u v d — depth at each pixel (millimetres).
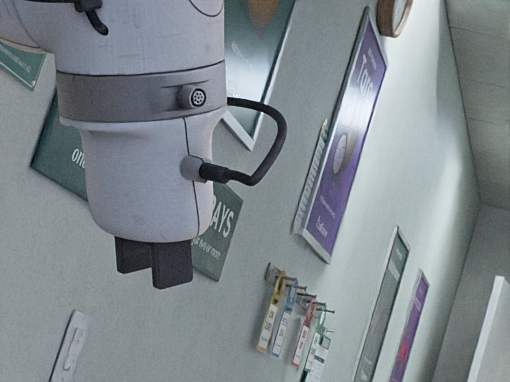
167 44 496
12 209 1529
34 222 1598
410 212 4762
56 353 1776
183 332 2338
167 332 2244
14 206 1532
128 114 501
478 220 7420
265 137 2543
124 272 564
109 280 1904
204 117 513
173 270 540
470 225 7171
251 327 2828
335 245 3448
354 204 3641
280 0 2370
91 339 1893
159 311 2171
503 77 4889
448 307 7139
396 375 5529
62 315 1762
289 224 2931
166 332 2239
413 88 4120
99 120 505
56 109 1549
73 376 1861
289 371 3351
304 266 3202
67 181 1634
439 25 4308
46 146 1547
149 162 511
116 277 1929
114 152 518
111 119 503
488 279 7318
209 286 2426
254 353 2918
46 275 1675
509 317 6654
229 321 2633
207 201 525
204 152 519
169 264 538
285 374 3311
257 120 2414
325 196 3191
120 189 521
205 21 507
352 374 4387
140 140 507
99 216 539
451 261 6661
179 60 500
